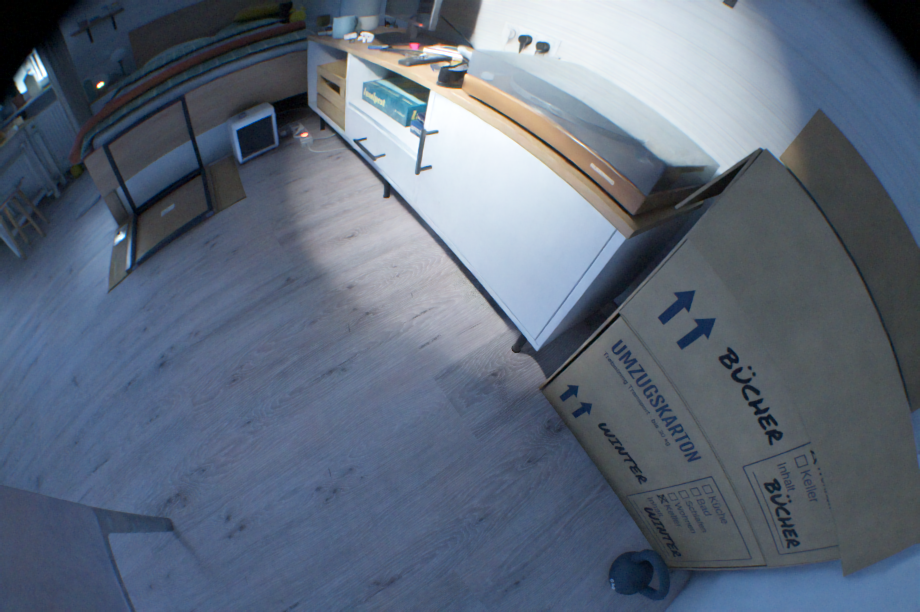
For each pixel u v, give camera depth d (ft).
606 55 1.588
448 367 2.742
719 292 1.170
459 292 3.040
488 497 2.421
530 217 1.776
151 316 2.254
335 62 2.701
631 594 2.088
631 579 2.045
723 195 0.913
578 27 1.523
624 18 1.195
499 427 2.643
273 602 1.758
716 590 1.956
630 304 1.655
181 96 1.758
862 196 0.646
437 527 2.264
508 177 1.717
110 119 1.207
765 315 0.915
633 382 1.912
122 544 1.432
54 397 1.499
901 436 0.431
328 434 2.342
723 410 1.413
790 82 0.644
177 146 2.438
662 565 1.853
